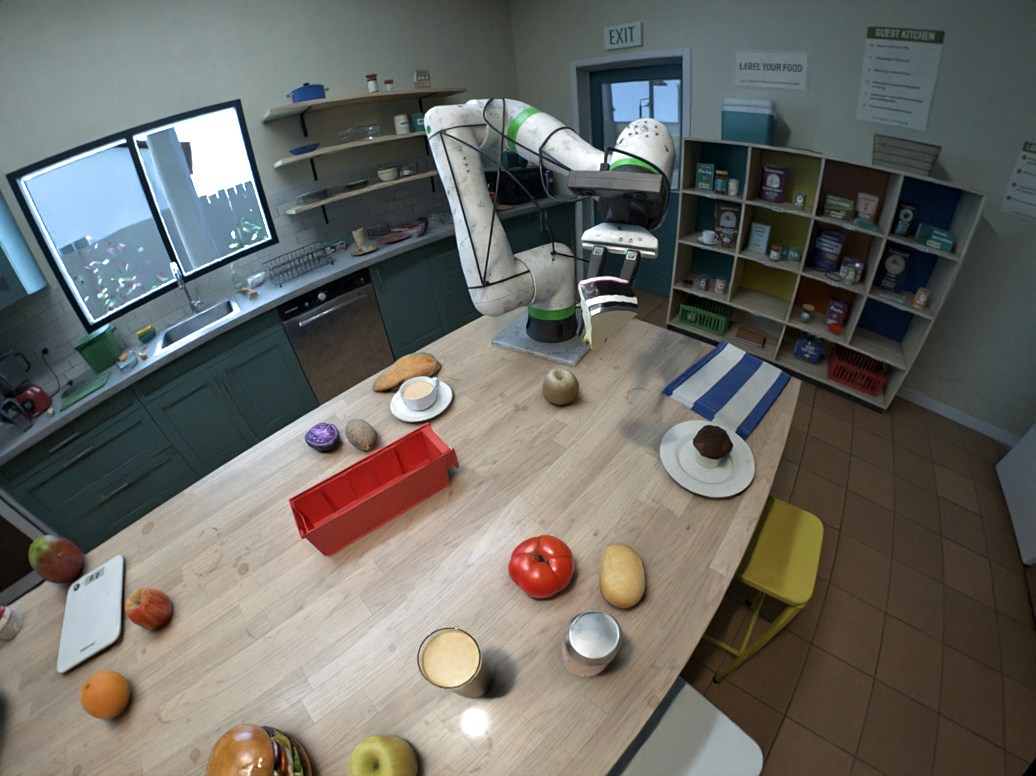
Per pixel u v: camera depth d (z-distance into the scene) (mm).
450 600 474
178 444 1525
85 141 1010
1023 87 576
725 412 707
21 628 320
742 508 528
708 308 2735
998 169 829
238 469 715
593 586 470
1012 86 612
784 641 911
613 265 3494
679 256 2407
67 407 1059
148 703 292
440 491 645
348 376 2220
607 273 3597
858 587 966
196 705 308
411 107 2322
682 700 469
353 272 2008
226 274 1901
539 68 2621
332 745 297
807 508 1329
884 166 1167
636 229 464
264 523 594
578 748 293
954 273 1054
